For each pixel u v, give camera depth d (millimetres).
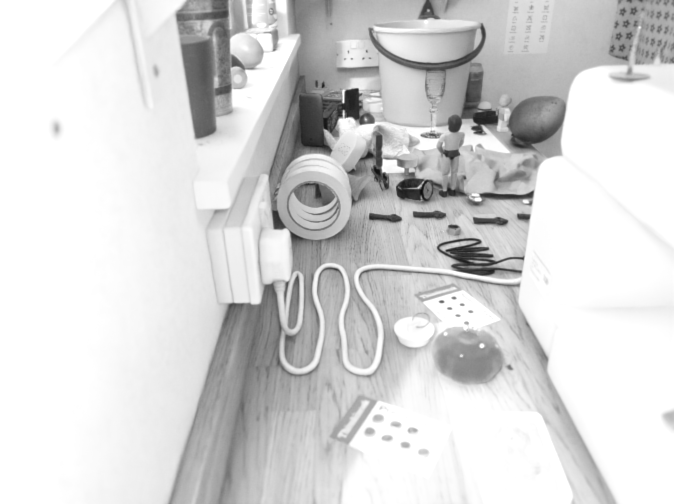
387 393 532
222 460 443
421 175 1032
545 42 1792
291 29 1563
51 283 227
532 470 427
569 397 479
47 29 198
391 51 1345
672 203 359
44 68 204
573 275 492
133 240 319
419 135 1346
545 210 535
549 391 528
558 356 501
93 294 265
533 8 1743
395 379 550
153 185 356
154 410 345
